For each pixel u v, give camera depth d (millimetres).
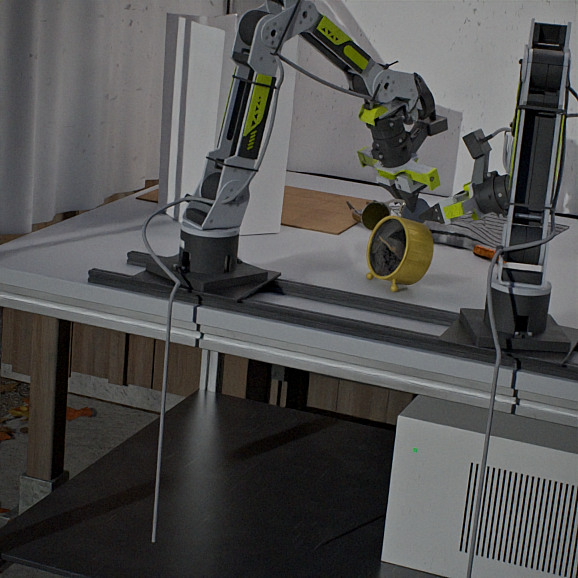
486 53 3213
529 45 2281
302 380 3854
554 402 2194
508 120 3240
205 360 3542
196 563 2699
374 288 2547
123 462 3104
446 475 2688
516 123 2259
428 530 2726
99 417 3963
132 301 2395
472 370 2217
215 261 2386
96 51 2821
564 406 2190
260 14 2343
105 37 2846
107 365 4049
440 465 2688
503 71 3218
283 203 3078
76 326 4055
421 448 2693
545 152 2273
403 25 3261
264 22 2330
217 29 2704
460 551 2713
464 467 2672
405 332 2257
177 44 2813
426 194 3305
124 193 3892
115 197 3922
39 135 2717
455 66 3232
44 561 2655
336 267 2655
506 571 2690
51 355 3231
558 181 2280
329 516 2941
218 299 2353
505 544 2678
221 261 2390
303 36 2444
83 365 4076
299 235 2852
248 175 2394
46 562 2652
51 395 3255
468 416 2722
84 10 2777
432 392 2258
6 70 2580
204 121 2754
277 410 3470
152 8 3017
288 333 2310
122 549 2726
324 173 3415
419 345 2250
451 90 3247
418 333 2260
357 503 3012
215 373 3541
